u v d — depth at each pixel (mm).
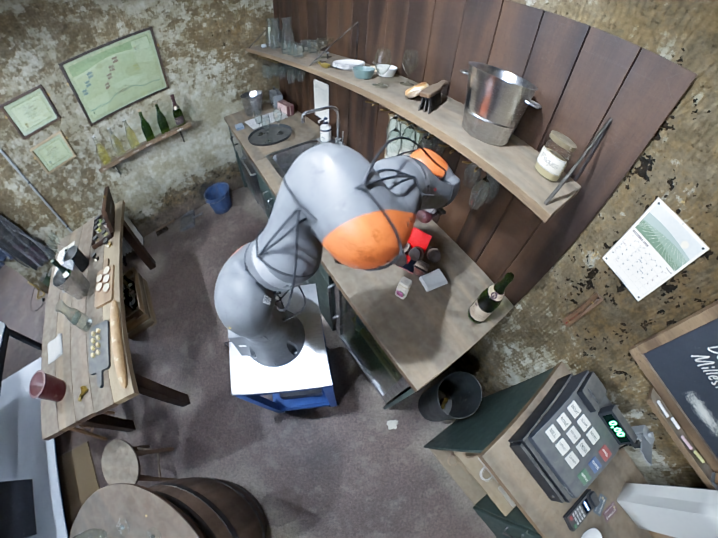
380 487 1333
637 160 409
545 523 534
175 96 1648
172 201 2387
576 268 738
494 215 980
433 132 690
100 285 1167
